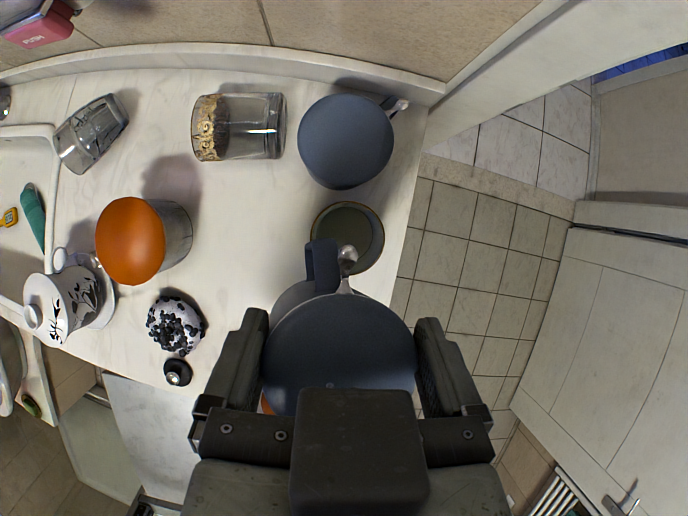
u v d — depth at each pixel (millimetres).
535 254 1342
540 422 1174
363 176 283
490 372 1412
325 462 64
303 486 57
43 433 1057
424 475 61
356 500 56
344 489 58
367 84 361
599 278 1070
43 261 501
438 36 242
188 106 372
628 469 609
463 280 1330
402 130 398
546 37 181
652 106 853
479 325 1368
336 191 404
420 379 164
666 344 659
